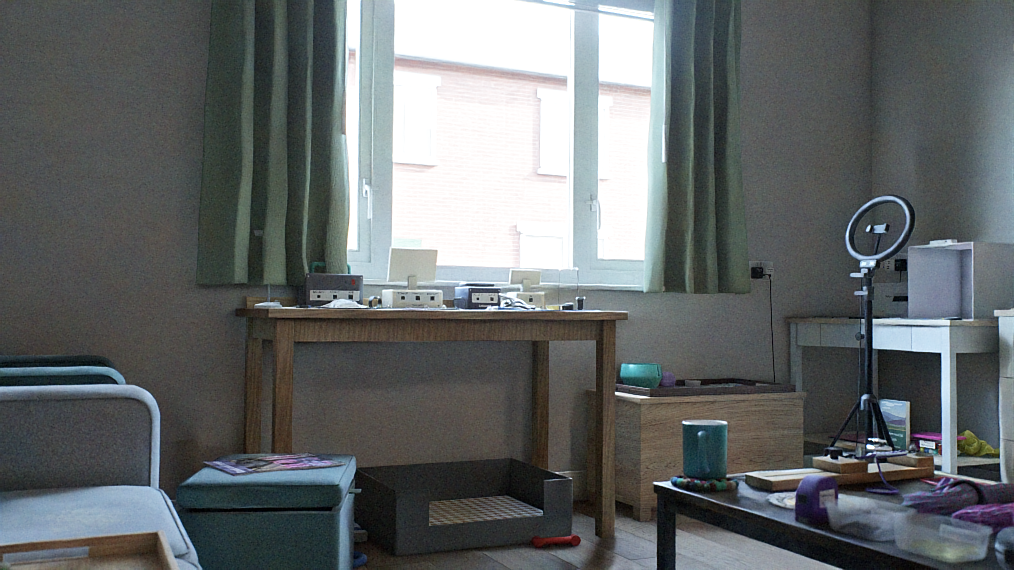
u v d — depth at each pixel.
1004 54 3.869
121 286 3.086
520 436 3.678
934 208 4.164
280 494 2.074
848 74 4.446
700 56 3.968
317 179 3.326
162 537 1.132
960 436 3.621
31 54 2.994
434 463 3.443
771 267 4.211
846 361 4.394
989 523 1.304
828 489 1.388
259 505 2.073
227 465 2.243
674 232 3.916
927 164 4.204
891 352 4.364
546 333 3.093
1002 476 3.449
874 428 4.357
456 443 3.564
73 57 3.044
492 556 2.902
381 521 3.017
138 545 1.152
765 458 3.634
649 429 3.416
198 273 3.074
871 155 4.494
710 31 3.914
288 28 3.298
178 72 3.179
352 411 3.399
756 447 3.617
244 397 3.186
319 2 3.337
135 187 3.112
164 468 3.126
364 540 3.078
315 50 3.343
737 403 3.585
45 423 1.647
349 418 3.393
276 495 2.073
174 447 3.141
